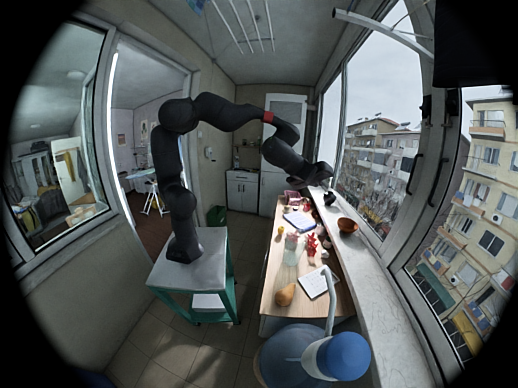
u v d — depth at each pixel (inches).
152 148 12.58
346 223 24.16
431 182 7.39
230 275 39.16
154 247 51.27
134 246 24.64
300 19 18.64
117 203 22.69
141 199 98.80
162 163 13.69
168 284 14.62
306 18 17.76
